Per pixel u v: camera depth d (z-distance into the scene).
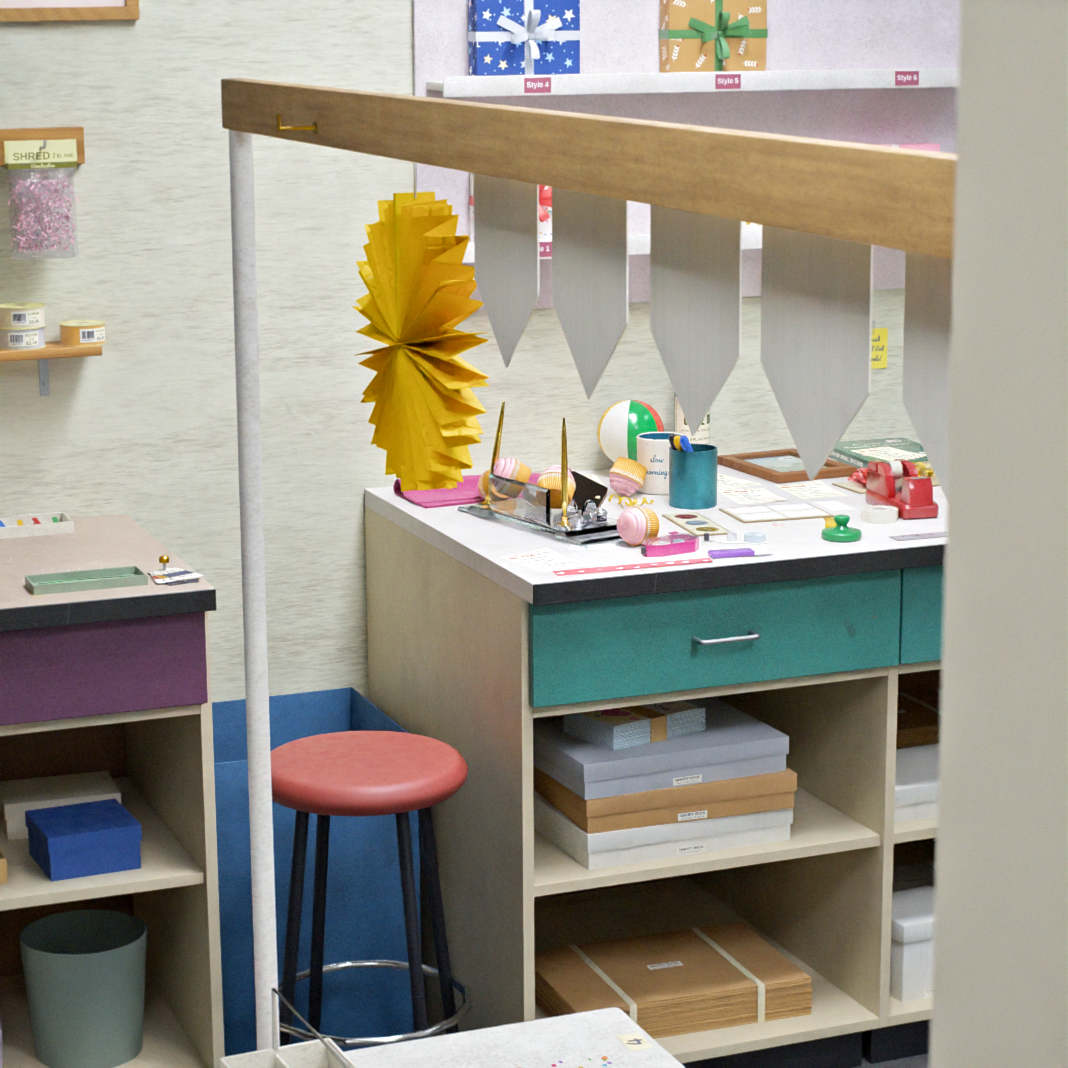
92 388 4.194
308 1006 4.146
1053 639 0.385
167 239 4.193
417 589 4.180
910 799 4.129
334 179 4.280
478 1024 4.078
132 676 3.724
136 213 4.165
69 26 4.065
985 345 0.396
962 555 0.408
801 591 3.890
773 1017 4.120
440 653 4.098
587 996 4.061
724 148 1.321
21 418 4.159
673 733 4.010
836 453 4.632
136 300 4.193
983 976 0.413
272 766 3.784
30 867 3.884
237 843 4.044
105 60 4.097
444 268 1.851
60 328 4.099
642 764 3.914
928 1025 4.232
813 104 4.576
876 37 4.598
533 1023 2.538
